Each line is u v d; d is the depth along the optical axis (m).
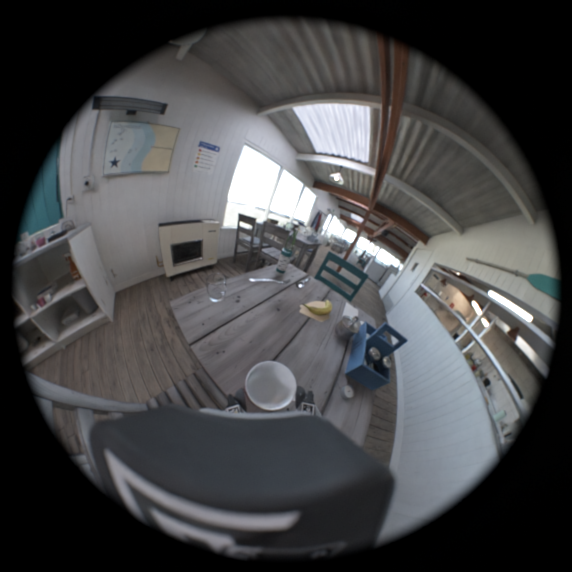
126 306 0.606
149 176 0.404
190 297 0.323
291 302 0.481
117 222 0.363
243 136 0.786
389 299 2.766
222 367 0.214
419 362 0.819
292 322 0.398
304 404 0.112
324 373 0.276
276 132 0.976
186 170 0.689
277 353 0.291
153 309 0.796
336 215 6.098
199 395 0.289
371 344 0.313
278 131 0.974
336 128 0.654
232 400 0.110
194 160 0.665
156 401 0.172
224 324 0.307
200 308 0.310
